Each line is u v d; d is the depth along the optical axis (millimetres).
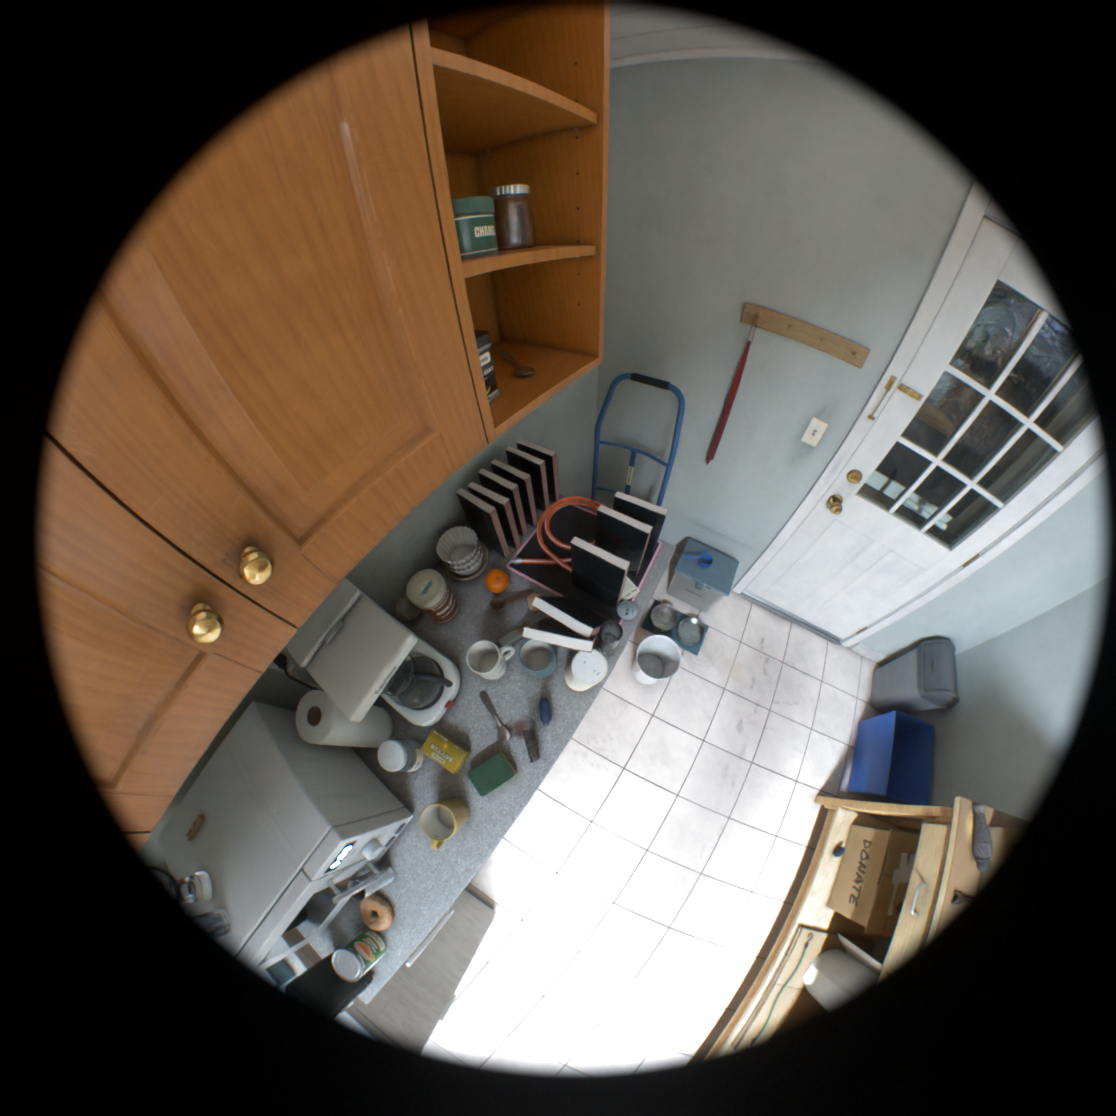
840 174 333
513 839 1044
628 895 867
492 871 940
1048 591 472
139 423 85
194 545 145
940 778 701
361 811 378
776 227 536
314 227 123
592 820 1106
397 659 449
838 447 896
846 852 703
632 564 839
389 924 316
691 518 1620
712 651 1596
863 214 374
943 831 357
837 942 444
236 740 338
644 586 861
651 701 1453
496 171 356
